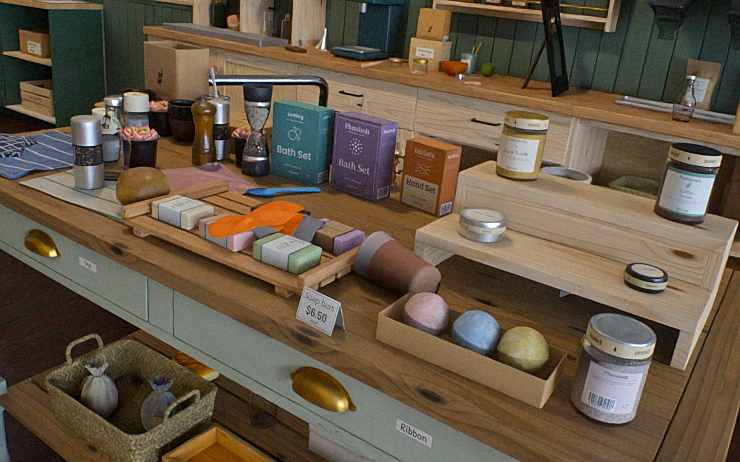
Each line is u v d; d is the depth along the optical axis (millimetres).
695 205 882
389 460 804
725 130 2150
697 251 865
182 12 4174
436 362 757
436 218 1243
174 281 926
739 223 2414
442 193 1233
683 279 885
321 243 994
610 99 2574
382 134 1253
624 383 656
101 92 4822
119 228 1056
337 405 811
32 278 2624
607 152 2824
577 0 2734
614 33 2682
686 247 872
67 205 1130
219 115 1444
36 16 4948
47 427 1480
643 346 645
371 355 766
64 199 1145
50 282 2607
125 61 4633
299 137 1349
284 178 1396
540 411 694
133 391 1623
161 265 942
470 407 689
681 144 908
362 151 1288
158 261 954
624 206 948
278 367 882
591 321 681
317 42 3501
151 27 3586
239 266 918
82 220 1073
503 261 903
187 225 1017
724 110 2514
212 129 1418
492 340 745
